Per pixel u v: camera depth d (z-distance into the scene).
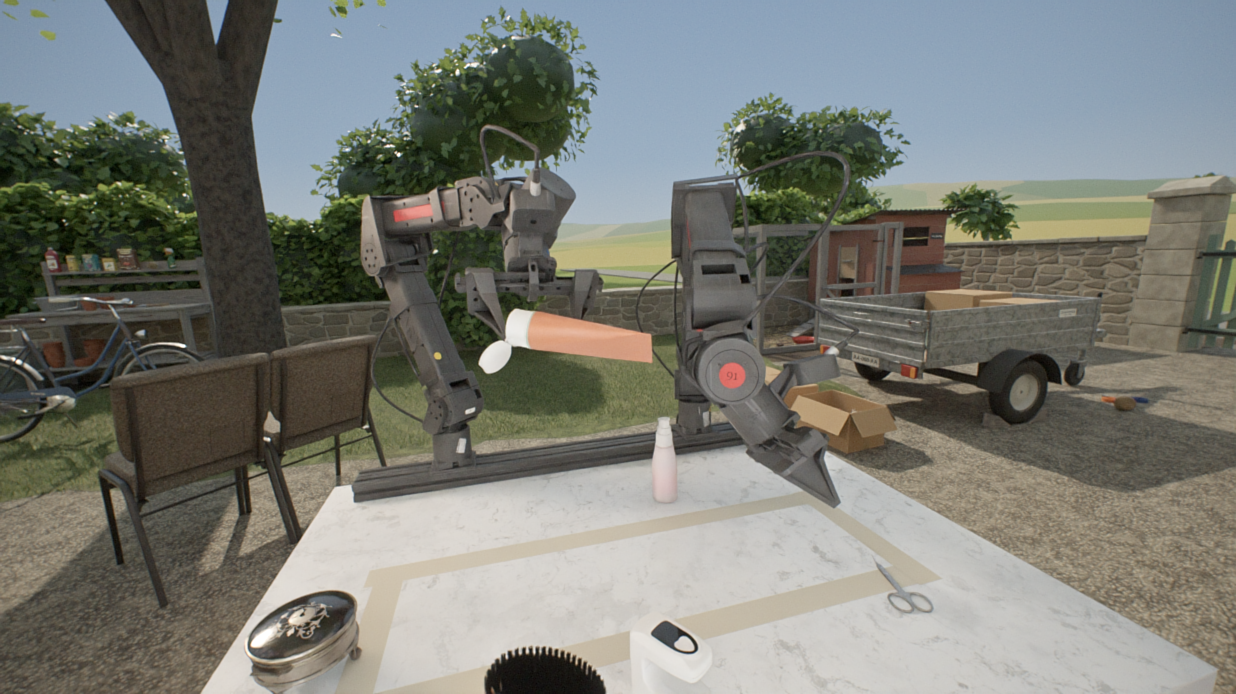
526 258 0.548
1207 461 2.591
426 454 3.054
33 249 5.544
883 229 5.805
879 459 2.755
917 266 6.456
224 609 1.724
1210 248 4.804
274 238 6.347
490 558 0.593
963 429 3.157
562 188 0.584
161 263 5.411
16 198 5.659
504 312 5.615
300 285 6.406
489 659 0.443
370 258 0.757
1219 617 1.532
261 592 1.808
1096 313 3.395
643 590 0.527
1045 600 0.492
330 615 0.424
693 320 0.511
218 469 1.947
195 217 6.277
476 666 0.436
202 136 3.882
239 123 4.054
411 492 0.762
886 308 3.306
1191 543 1.905
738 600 0.507
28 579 1.934
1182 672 0.405
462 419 0.760
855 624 0.469
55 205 5.789
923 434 3.097
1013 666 0.417
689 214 0.630
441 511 0.709
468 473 0.781
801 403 3.130
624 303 7.035
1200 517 2.079
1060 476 2.483
